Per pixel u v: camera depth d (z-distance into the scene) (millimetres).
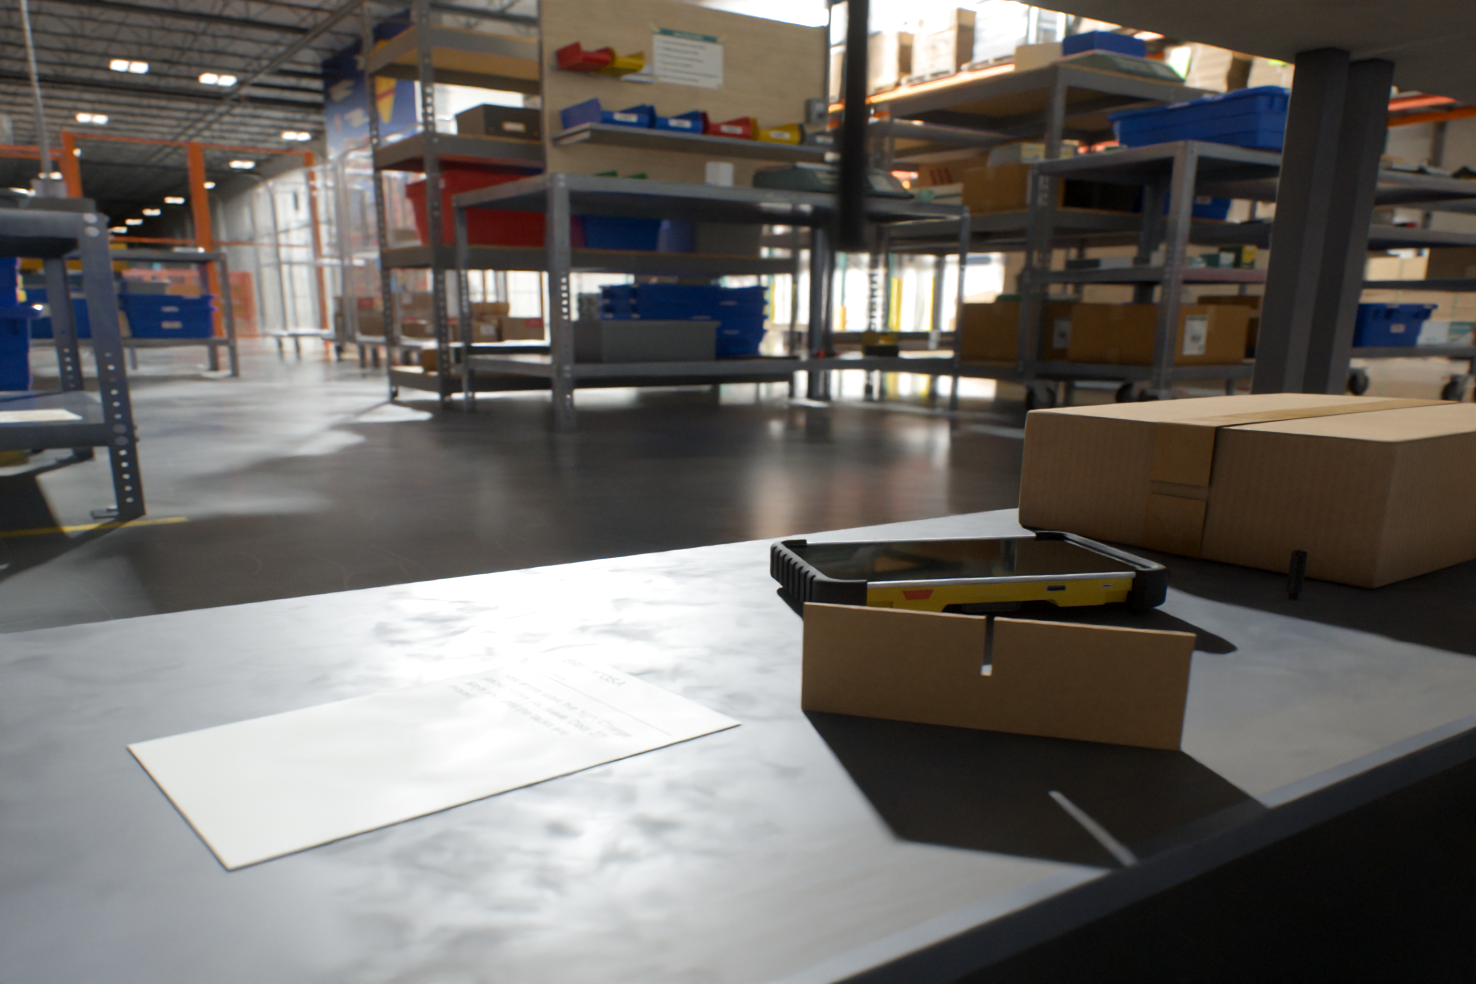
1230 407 1008
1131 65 4194
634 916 345
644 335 3352
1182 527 863
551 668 582
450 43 3713
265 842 389
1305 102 1344
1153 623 678
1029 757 471
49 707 522
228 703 529
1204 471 842
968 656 495
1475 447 813
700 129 3724
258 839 391
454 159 4350
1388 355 4124
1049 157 4018
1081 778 450
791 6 20517
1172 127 3550
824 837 397
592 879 367
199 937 331
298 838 392
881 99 16896
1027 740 490
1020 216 4171
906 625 500
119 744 478
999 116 4926
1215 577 799
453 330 6367
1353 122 1399
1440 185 4036
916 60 16290
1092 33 4232
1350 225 1420
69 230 1747
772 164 4258
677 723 505
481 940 331
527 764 458
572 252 4117
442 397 3976
